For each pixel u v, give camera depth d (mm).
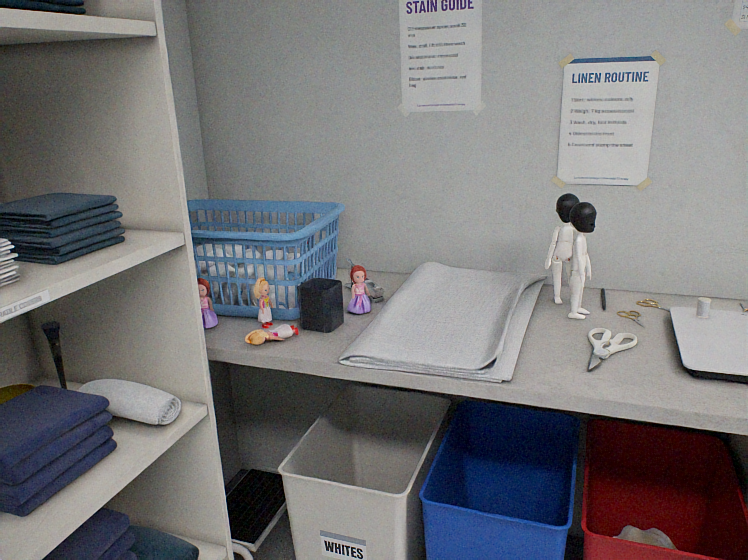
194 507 1366
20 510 939
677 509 1672
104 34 955
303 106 1748
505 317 1330
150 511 1419
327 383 2025
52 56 1112
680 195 1501
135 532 1320
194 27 1781
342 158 1759
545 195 1606
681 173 1485
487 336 1308
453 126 1628
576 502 1861
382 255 1813
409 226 1757
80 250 1003
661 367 1201
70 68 1108
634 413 1083
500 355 1166
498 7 1502
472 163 1642
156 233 1139
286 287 1444
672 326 1384
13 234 980
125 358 1291
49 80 1131
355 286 1494
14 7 873
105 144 1135
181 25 1758
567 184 1579
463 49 1558
